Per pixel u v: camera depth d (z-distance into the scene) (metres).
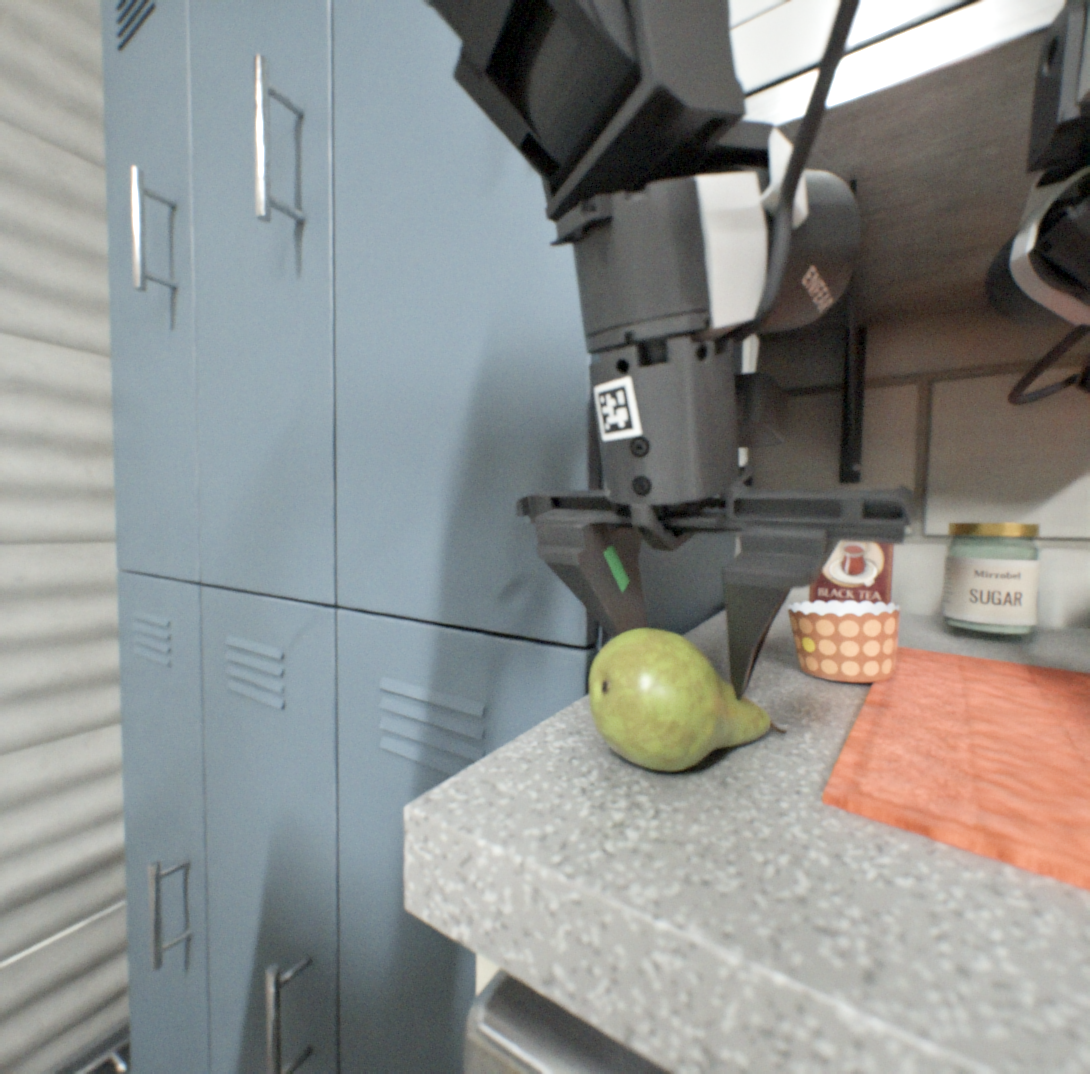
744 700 0.231
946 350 0.591
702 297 0.169
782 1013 0.115
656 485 0.188
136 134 0.678
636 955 0.134
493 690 0.378
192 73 0.591
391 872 0.448
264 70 0.443
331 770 0.491
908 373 0.612
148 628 0.709
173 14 0.611
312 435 0.488
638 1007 0.134
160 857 0.717
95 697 0.843
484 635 0.382
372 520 0.445
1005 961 0.120
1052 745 0.231
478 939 0.164
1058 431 0.543
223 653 0.598
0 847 0.744
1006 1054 0.099
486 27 0.161
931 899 0.140
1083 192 0.246
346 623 0.470
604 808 0.182
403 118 0.408
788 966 0.118
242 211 0.542
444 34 0.381
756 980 0.118
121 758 0.863
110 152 0.727
